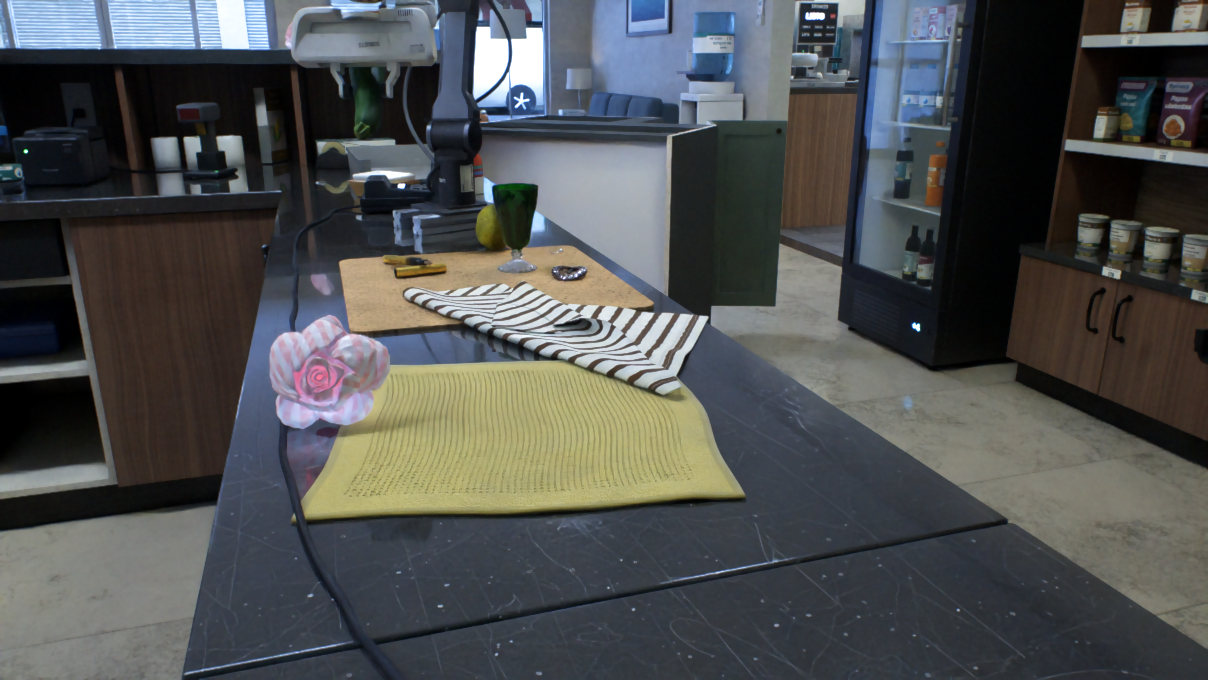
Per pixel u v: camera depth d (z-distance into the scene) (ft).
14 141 6.630
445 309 3.279
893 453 2.174
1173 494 7.461
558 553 1.732
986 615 1.538
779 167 11.320
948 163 9.706
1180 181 9.292
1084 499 7.376
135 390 6.714
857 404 9.419
